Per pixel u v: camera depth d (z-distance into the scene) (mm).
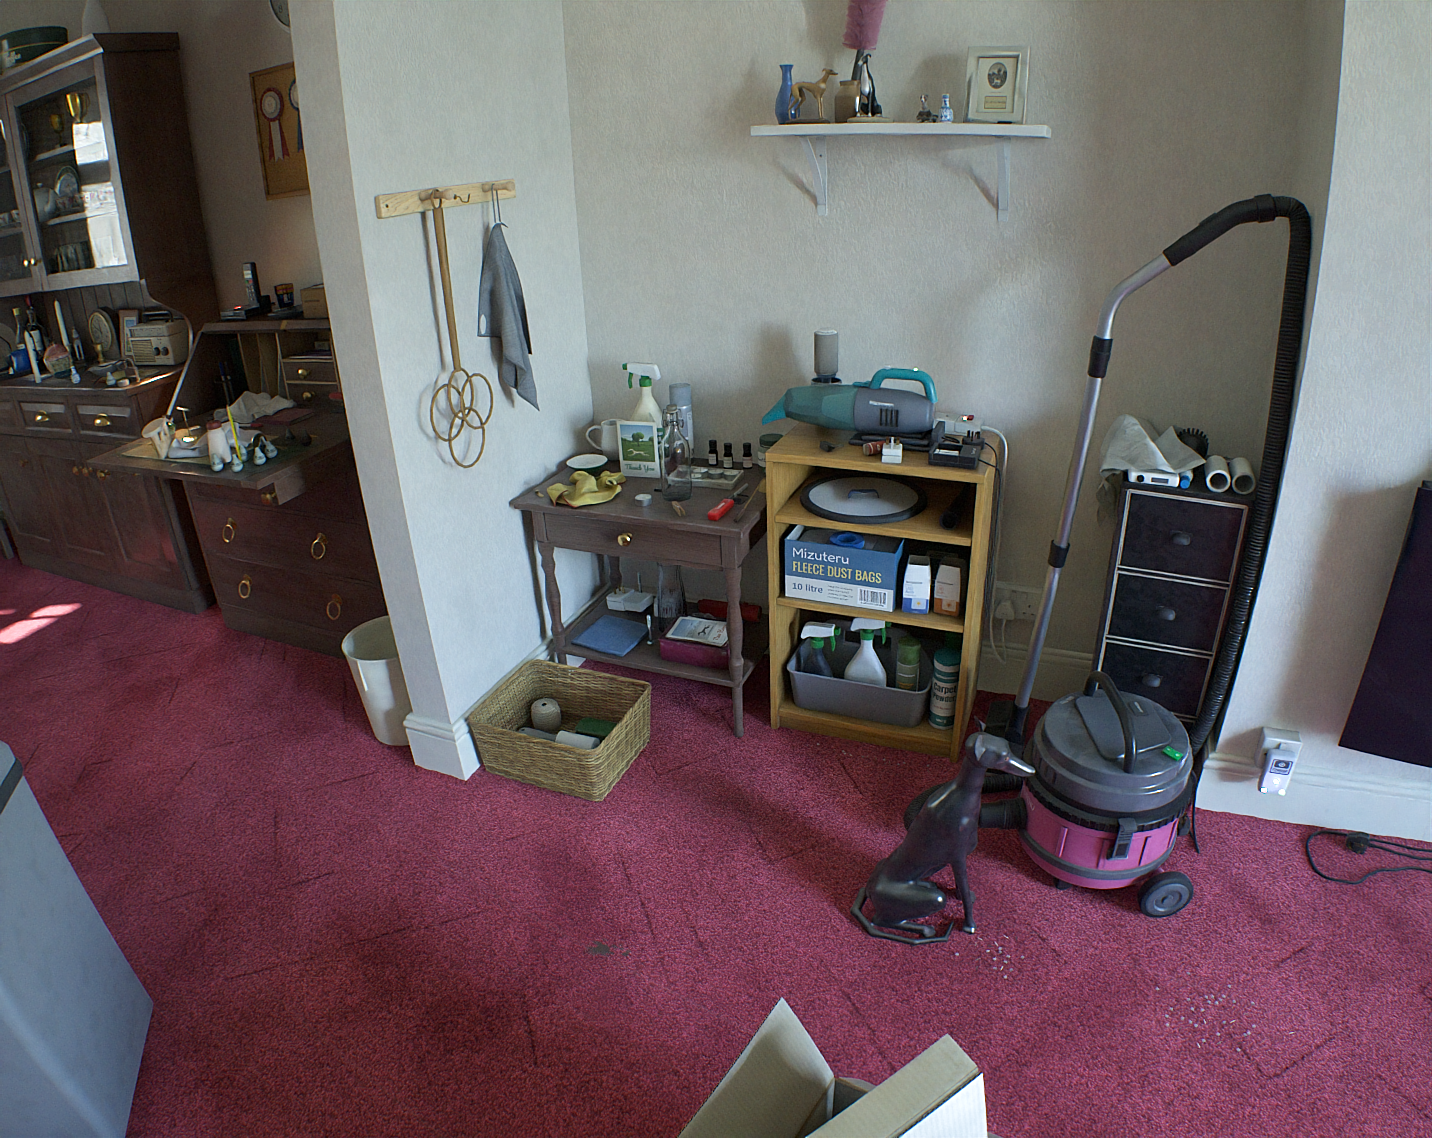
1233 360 1822
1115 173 1754
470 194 1832
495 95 1866
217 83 2495
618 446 2387
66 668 2628
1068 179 1797
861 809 2003
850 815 1987
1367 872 1668
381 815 2013
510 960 1628
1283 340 1511
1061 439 2054
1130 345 1900
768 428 2330
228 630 2848
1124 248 1815
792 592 2121
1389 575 1552
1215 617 1782
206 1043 1409
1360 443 1480
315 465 2162
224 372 2695
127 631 2856
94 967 1281
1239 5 1506
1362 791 1736
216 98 2521
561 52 2062
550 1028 1485
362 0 1447
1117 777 1542
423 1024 1484
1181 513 1726
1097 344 1697
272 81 2406
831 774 2122
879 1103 857
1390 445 1458
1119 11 1603
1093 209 1805
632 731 2133
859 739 2231
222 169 2634
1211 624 1792
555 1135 1290
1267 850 1769
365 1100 1332
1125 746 1539
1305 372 1472
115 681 2555
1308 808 1800
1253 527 1644
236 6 2345
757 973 1594
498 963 1621
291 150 2490
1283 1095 1242
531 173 2050
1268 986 1450
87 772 2131
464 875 1838
